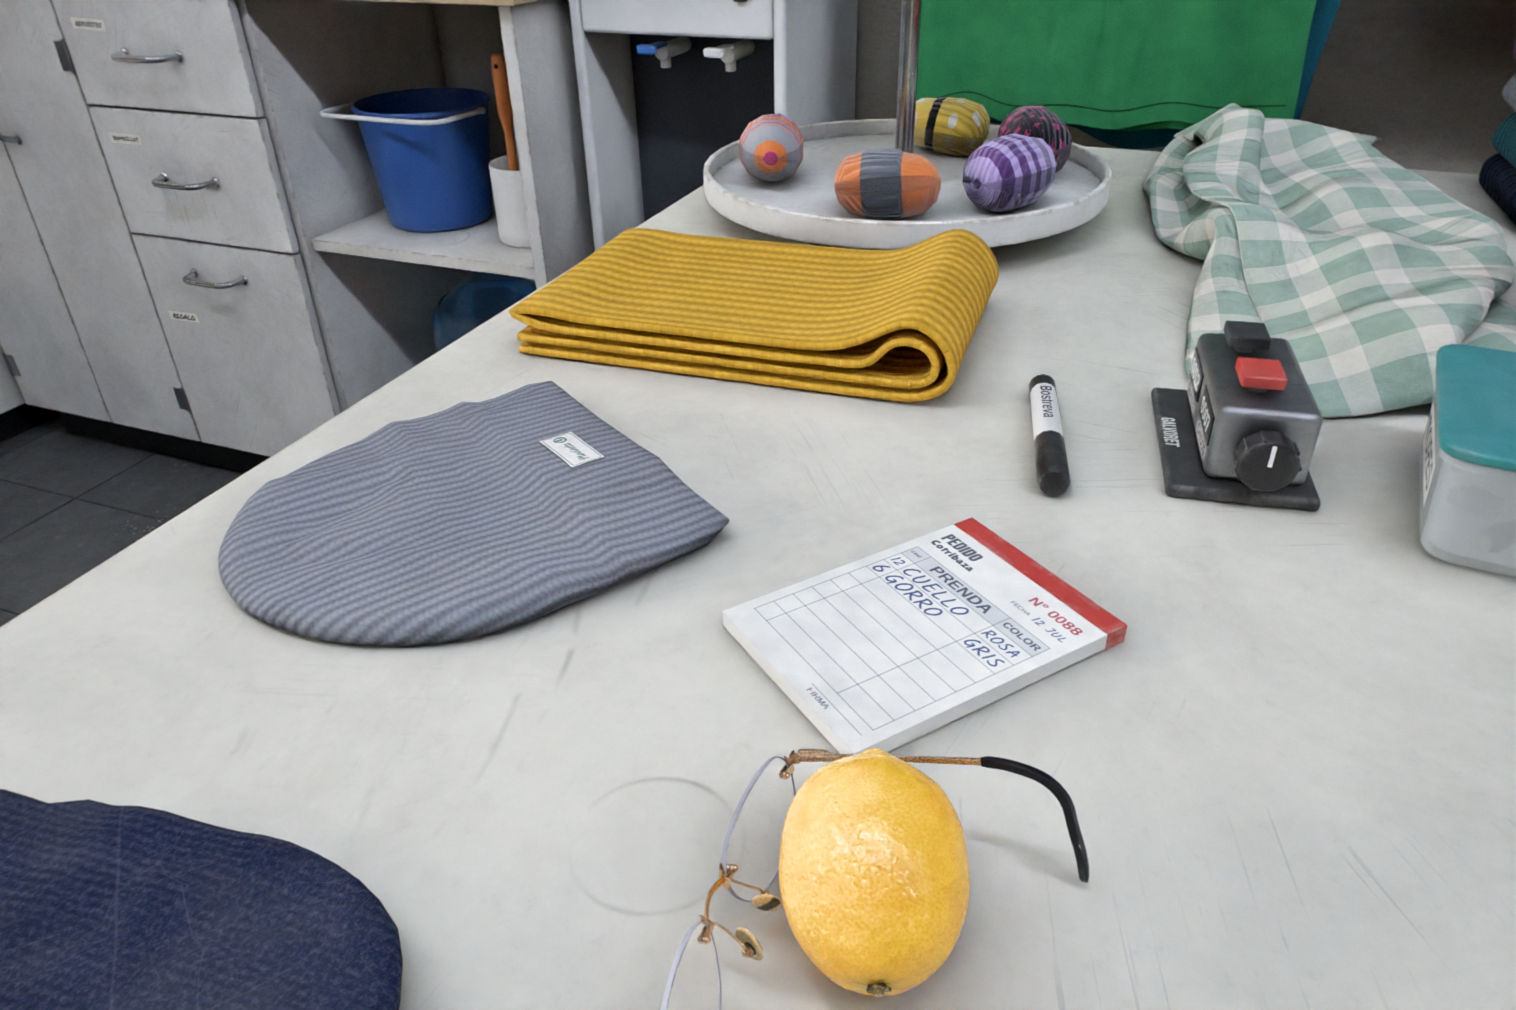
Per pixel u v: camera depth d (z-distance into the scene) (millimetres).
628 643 480
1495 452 481
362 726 438
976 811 393
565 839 386
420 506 550
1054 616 476
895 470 608
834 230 859
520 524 534
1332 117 1453
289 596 492
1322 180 936
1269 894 360
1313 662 461
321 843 386
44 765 422
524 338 749
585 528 527
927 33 1344
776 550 542
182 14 1539
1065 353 742
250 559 521
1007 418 660
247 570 513
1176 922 352
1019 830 385
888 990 308
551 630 489
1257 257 798
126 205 1780
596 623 493
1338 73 1425
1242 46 1236
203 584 526
